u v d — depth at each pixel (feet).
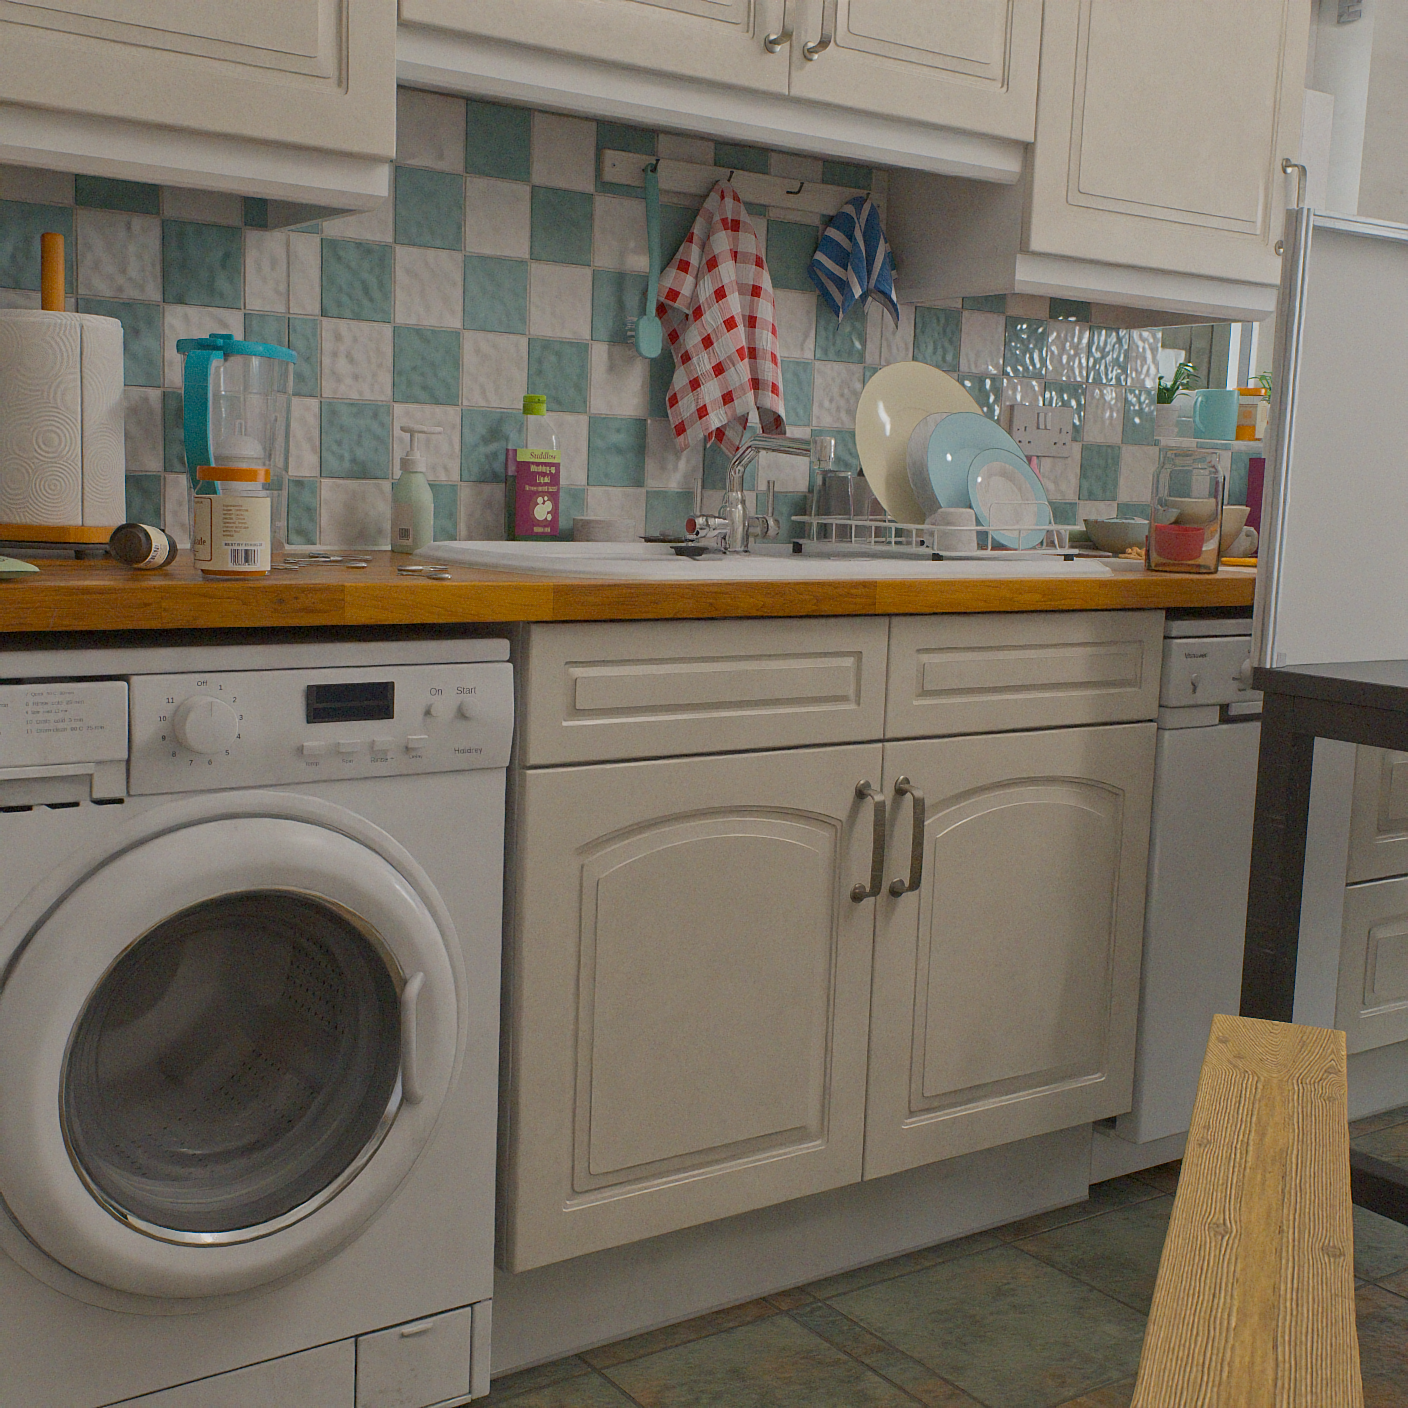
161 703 5.319
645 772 6.387
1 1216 5.262
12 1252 5.297
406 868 5.888
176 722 5.312
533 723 6.088
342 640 5.742
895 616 6.998
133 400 7.097
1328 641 7.556
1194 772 8.145
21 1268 5.334
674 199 8.451
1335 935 8.940
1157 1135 8.315
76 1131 5.267
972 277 8.735
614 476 8.448
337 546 7.672
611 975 6.411
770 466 8.980
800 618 6.722
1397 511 7.704
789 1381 6.666
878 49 7.765
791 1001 6.927
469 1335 6.298
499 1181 6.380
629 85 7.142
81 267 6.920
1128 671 7.827
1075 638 7.605
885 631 6.971
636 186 8.295
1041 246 8.465
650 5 7.086
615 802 6.327
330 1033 6.753
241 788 5.544
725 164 8.594
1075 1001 7.895
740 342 8.284
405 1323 6.258
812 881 6.913
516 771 6.151
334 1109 6.008
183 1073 6.982
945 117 8.019
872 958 7.169
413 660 5.817
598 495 8.409
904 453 8.182
